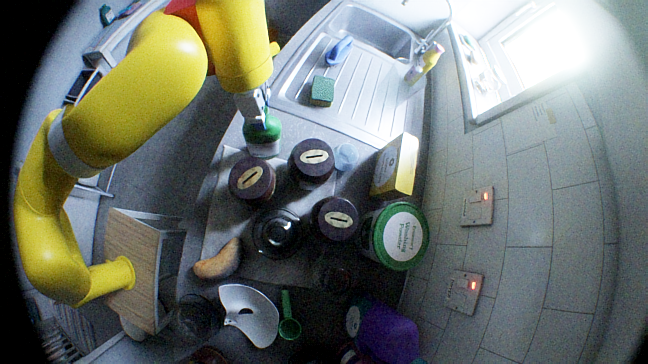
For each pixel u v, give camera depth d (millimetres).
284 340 386
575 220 138
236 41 117
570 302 105
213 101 1210
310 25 539
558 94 166
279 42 1453
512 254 245
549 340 109
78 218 460
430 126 631
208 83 1201
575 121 137
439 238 451
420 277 464
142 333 528
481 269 301
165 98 80
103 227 727
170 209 1024
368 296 419
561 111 166
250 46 133
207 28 90
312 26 541
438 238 455
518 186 268
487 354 198
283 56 485
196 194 1110
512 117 295
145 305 349
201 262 330
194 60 79
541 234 198
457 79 520
